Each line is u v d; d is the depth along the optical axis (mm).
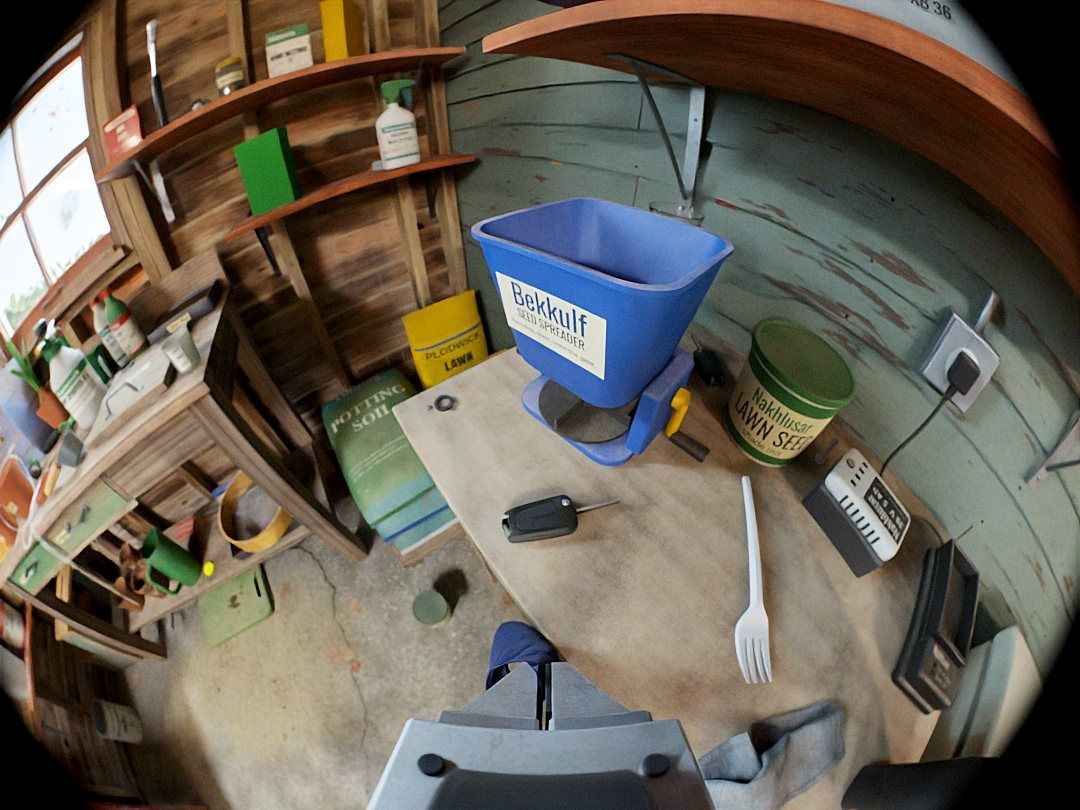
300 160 693
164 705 424
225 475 1087
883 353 274
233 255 724
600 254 336
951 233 125
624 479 335
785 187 300
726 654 203
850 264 276
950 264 145
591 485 332
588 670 212
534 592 262
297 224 813
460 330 1153
